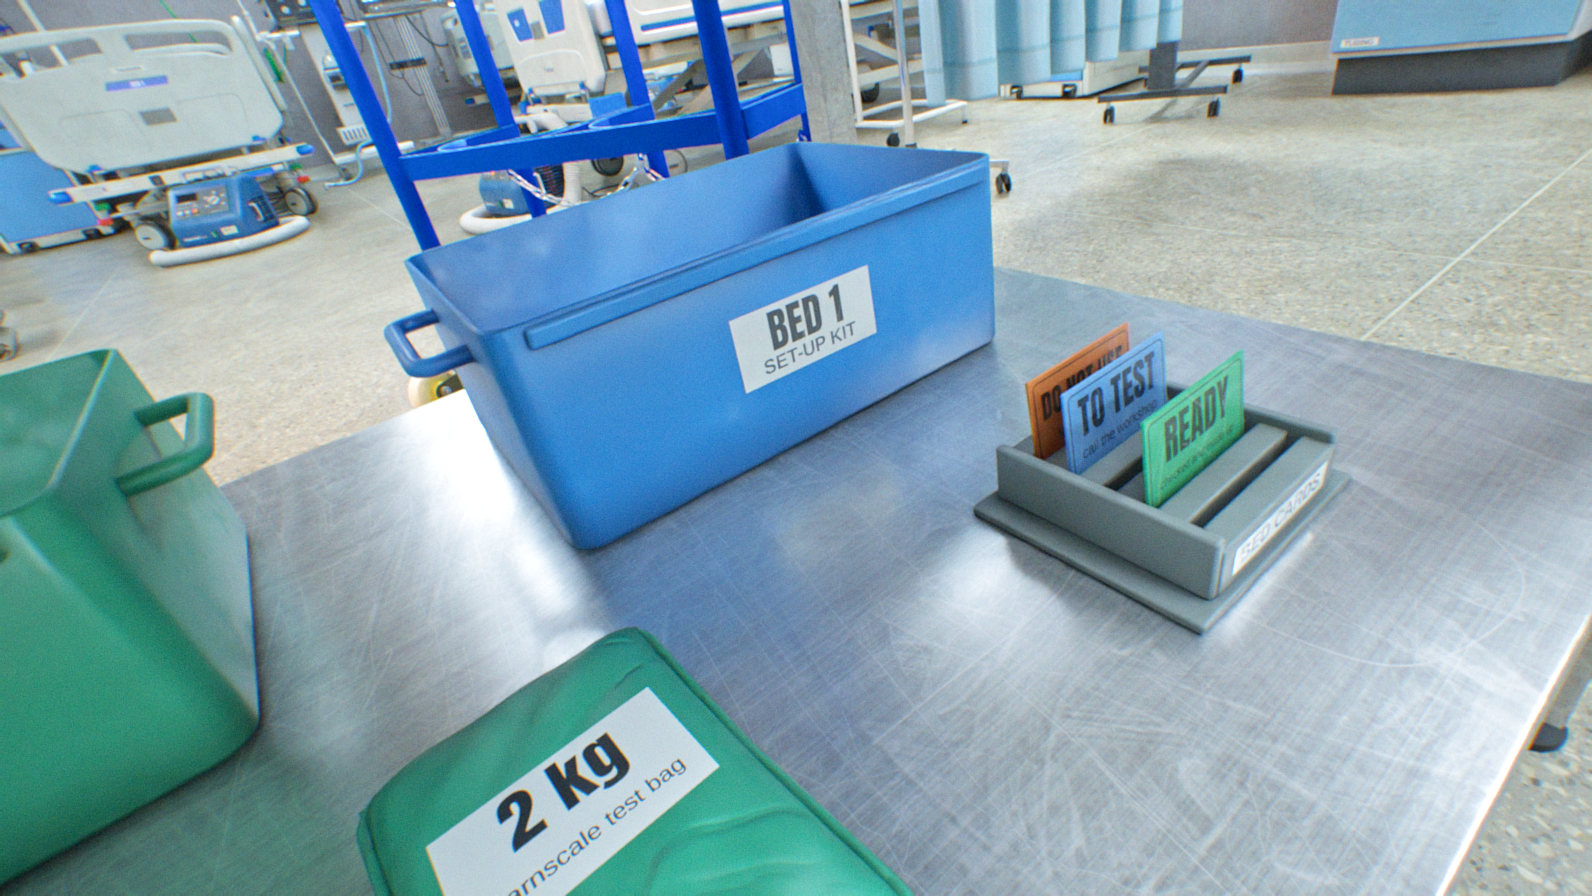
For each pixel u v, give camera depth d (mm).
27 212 4316
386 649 395
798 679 332
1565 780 492
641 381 417
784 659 344
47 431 460
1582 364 891
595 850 224
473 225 2663
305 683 382
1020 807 264
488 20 4630
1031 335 599
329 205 4223
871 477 462
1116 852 245
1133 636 322
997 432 482
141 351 2061
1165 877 236
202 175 3488
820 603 372
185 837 313
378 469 584
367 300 2148
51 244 4413
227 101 3471
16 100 3098
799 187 739
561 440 400
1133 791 262
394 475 571
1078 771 272
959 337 569
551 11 2576
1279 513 338
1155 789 262
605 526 435
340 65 1111
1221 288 1249
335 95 5105
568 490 415
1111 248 1502
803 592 381
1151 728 282
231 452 1338
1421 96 2183
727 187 696
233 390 1641
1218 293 1234
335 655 398
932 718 303
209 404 421
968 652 330
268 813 316
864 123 2915
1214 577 316
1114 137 2388
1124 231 1579
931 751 290
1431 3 2078
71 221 4428
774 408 482
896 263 504
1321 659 296
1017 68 1683
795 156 723
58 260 3956
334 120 5560
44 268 3769
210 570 403
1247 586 330
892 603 364
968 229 535
